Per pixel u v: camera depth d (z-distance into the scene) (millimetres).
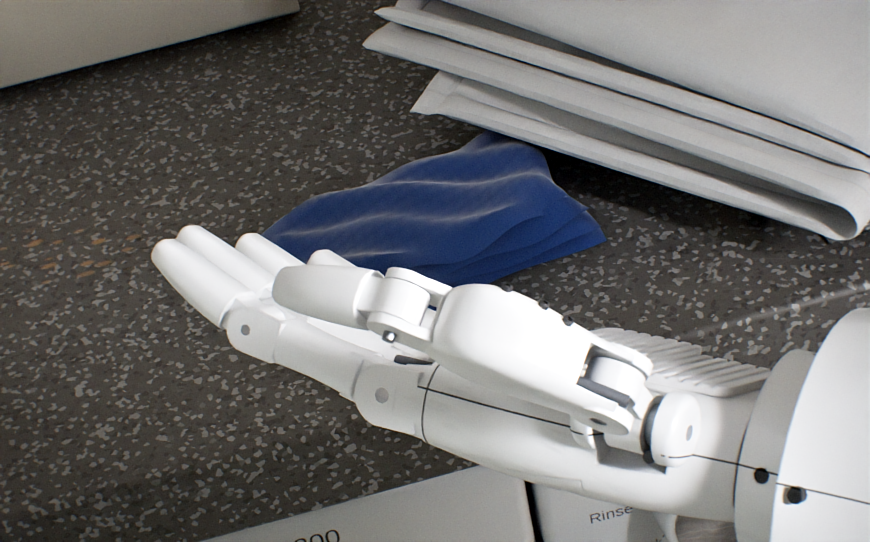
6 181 963
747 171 819
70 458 815
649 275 843
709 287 832
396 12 921
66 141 980
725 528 926
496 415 544
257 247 630
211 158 951
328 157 938
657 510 540
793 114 823
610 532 943
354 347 574
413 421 557
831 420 508
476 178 875
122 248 911
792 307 818
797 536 511
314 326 583
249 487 811
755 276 833
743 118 833
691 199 875
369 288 514
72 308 885
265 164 941
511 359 497
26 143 984
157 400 833
